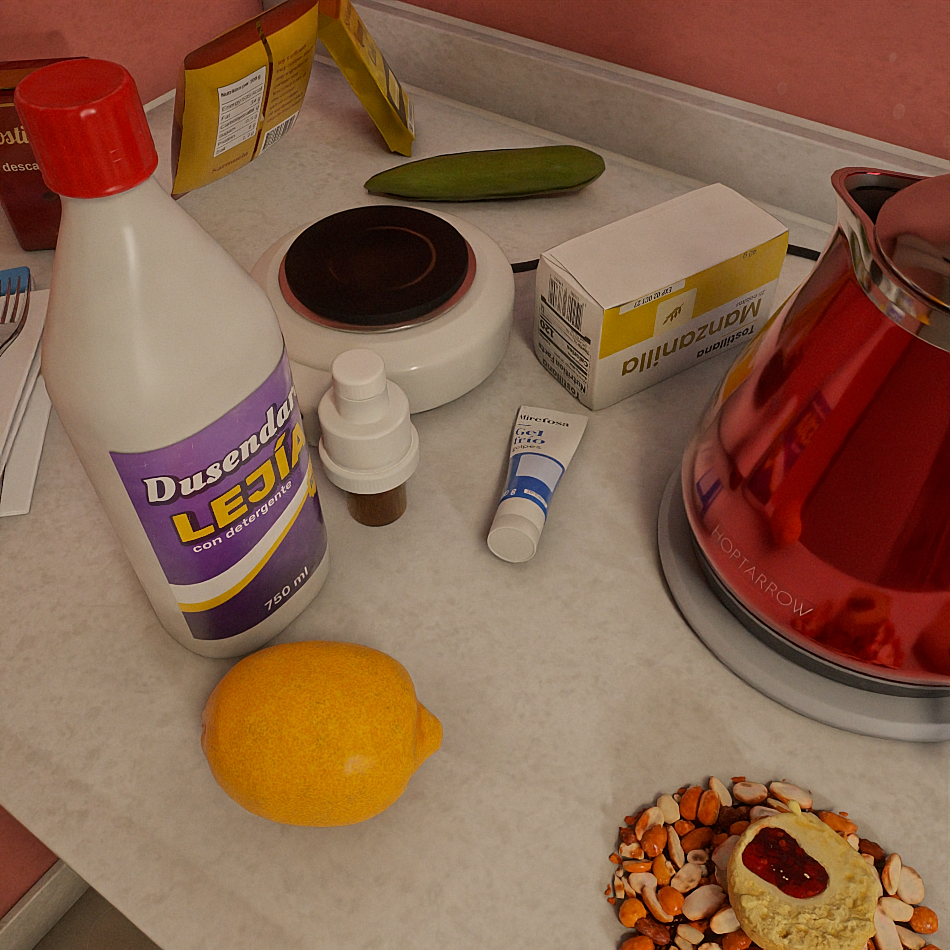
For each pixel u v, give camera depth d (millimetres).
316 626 463
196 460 350
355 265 549
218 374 337
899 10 577
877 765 412
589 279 516
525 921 372
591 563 485
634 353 537
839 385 354
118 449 335
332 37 674
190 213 701
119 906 378
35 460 534
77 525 507
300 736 350
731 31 645
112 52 757
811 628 391
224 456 359
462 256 551
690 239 539
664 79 696
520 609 467
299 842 393
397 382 519
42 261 664
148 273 308
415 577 481
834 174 379
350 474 460
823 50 618
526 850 390
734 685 438
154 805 405
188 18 803
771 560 392
